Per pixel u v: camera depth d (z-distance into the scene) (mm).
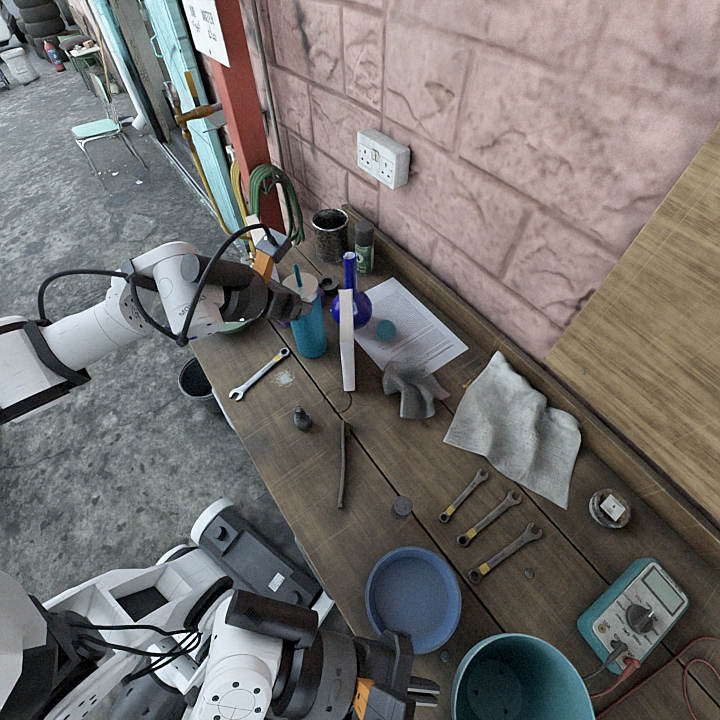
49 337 426
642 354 486
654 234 397
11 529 1406
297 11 786
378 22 620
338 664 347
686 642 504
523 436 693
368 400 764
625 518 589
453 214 732
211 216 2616
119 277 427
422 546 604
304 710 319
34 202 2861
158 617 593
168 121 3255
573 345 587
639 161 409
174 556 794
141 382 1816
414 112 666
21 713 306
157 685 869
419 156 736
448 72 557
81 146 2726
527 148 526
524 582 566
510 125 528
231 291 482
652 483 591
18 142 3622
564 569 574
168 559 793
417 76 614
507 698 477
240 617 329
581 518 619
